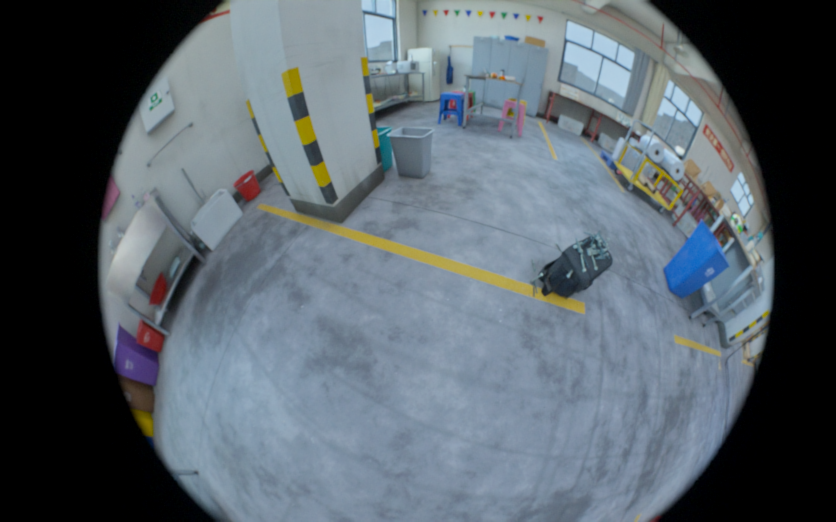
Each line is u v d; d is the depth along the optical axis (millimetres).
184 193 607
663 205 1237
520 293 771
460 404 532
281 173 819
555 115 3110
